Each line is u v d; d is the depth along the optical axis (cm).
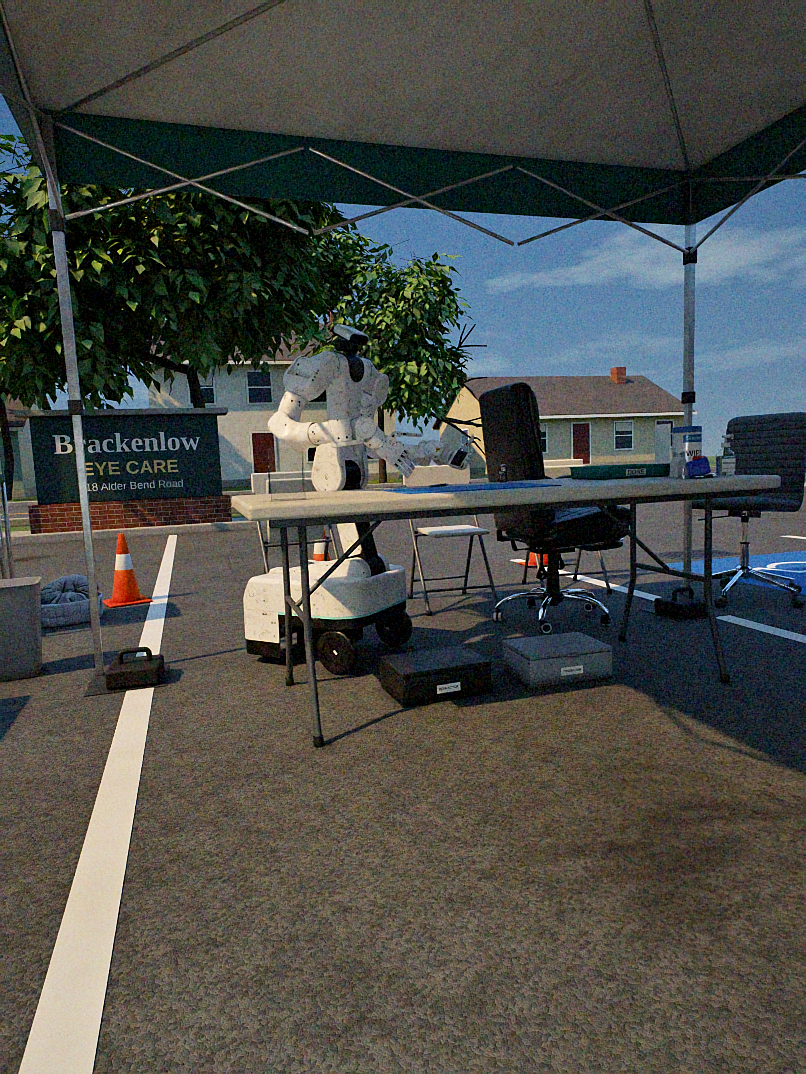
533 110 302.2
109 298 907.9
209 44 253.6
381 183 304.6
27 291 852.4
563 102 300.2
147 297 943.8
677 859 144.8
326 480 286.4
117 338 942.0
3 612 285.9
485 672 247.7
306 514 195.3
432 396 2723.4
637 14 269.4
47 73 251.6
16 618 288.0
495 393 335.9
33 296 858.0
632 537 271.2
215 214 859.3
